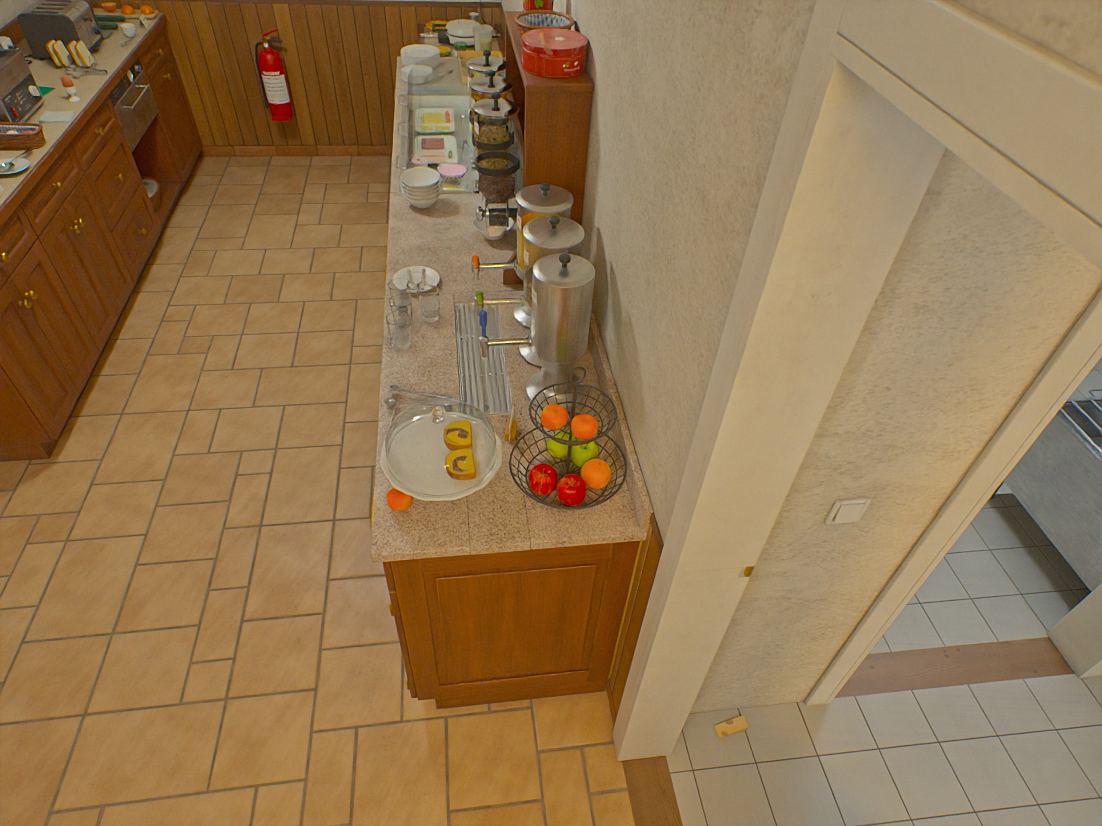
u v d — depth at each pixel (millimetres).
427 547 1621
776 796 2122
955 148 579
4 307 2612
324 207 4549
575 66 1975
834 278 947
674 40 1288
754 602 1811
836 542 1653
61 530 2695
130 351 3453
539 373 2049
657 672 1758
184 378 3332
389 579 1704
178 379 3325
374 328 3669
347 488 2897
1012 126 521
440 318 2250
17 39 3800
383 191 4739
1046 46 509
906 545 1702
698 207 1215
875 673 2417
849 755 2218
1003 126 530
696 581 1467
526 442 1873
